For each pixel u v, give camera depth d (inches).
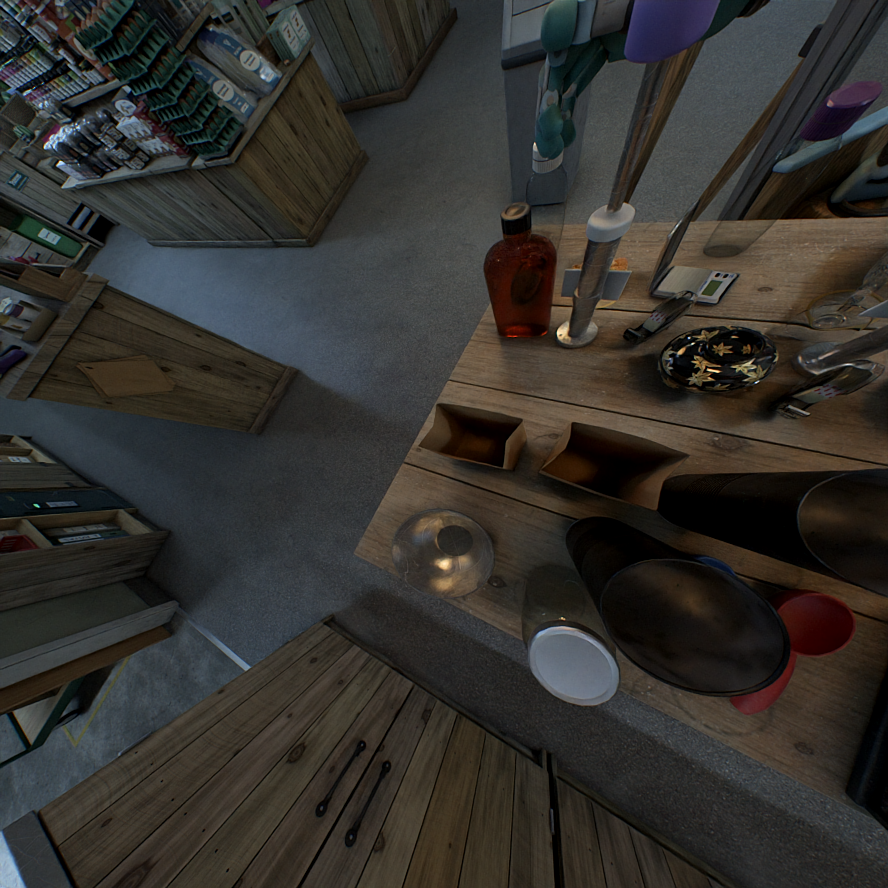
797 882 30.34
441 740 35.79
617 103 64.31
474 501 16.02
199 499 72.20
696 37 5.11
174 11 53.70
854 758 9.81
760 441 12.93
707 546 12.46
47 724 59.60
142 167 73.25
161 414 52.76
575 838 29.82
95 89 66.71
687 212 12.06
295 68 64.55
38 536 56.88
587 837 30.21
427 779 31.15
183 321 49.54
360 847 24.63
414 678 45.98
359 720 35.23
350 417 64.37
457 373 18.47
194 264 103.95
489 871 25.51
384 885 22.96
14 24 64.72
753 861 31.57
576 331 15.49
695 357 11.74
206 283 98.02
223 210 80.51
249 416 67.71
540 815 30.94
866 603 10.64
